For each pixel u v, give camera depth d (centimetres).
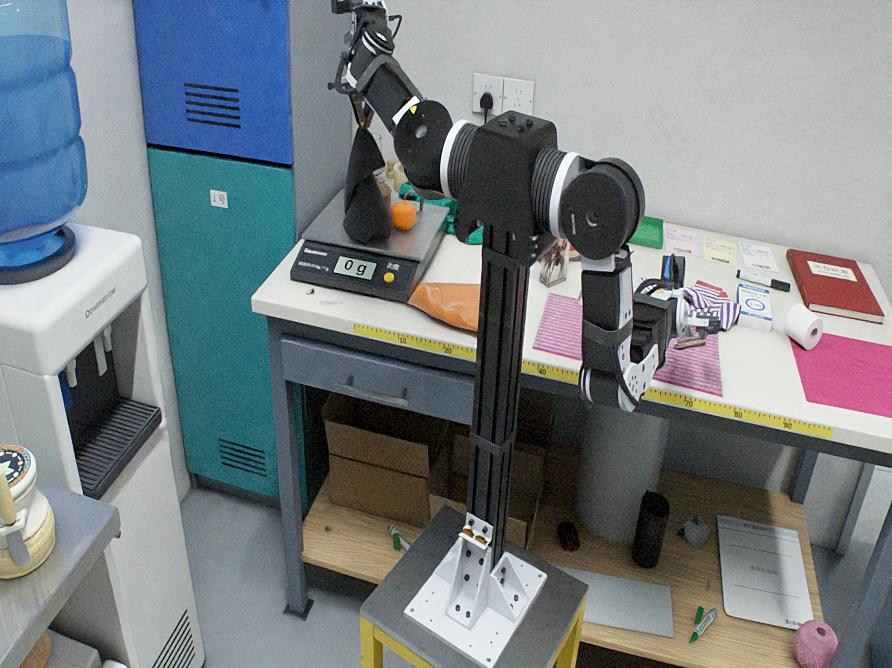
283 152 179.7
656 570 197.3
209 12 170.5
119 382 153.1
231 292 200.3
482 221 112.3
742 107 186.9
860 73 175.5
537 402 223.0
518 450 209.4
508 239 114.9
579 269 179.0
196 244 197.3
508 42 197.0
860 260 193.0
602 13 187.6
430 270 174.6
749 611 186.2
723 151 192.5
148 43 177.8
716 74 185.6
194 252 198.5
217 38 172.5
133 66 180.1
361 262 166.6
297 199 186.9
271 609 203.3
